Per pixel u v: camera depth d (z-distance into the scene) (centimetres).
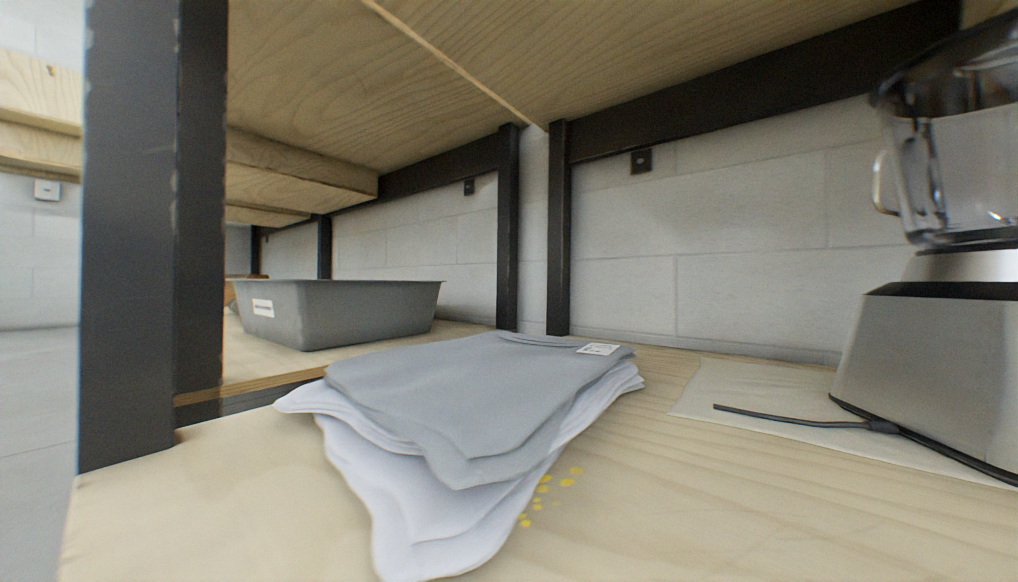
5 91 147.7
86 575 12.2
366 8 45.0
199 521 15.0
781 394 32.9
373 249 125.1
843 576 12.4
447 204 97.8
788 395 32.6
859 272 43.8
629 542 14.0
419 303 67.3
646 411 28.3
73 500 16.4
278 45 52.2
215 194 34.0
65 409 59.8
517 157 78.7
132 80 20.0
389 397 21.3
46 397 65.7
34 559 27.8
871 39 41.3
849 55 42.5
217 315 34.2
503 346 38.2
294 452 21.1
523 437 15.9
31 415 57.0
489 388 23.2
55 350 108.9
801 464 20.2
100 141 19.0
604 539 14.2
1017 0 28.7
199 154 33.0
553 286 68.3
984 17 31.5
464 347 36.8
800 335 47.4
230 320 90.0
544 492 17.3
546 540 14.1
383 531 13.6
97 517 15.2
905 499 17.0
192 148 32.6
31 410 59.2
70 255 163.2
